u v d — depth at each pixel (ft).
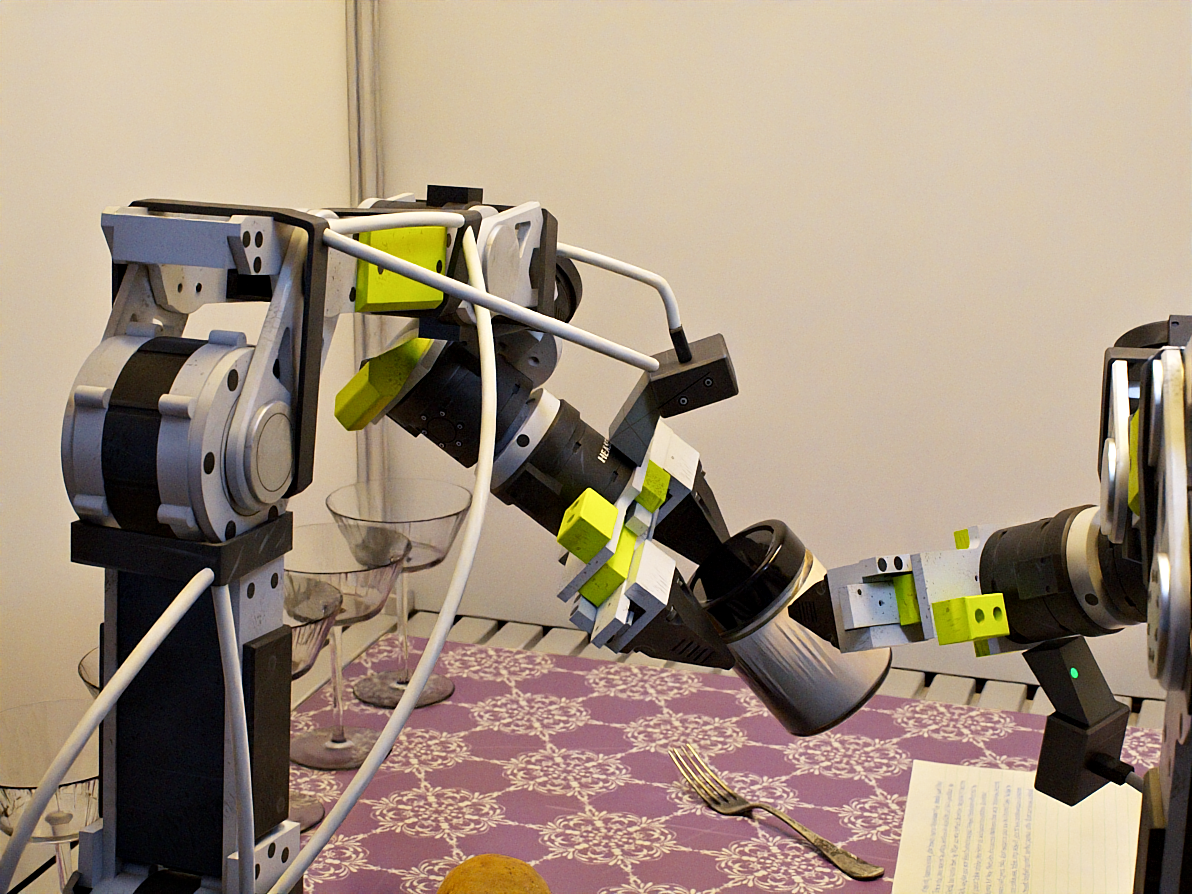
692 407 3.860
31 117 4.471
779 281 5.675
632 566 3.818
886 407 5.672
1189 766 2.501
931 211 5.509
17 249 4.466
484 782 5.146
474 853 4.805
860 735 5.407
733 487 5.856
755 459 5.817
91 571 4.845
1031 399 5.551
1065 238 5.424
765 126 5.584
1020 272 5.479
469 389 3.833
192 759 3.106
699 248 5.719
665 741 5.369
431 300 3.478
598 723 5.471
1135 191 5.344
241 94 5.294
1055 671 3.623
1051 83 5.341
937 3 5.377
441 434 3.866
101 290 4.780
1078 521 3.526
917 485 5.698
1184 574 2.395
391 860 4.773
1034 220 5.436
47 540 4.667
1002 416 5.584
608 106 5.698
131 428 2.940
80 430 2.964
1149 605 2.507
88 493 2.985
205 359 2.969
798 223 5.621
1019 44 5.341
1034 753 5.309
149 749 3.128
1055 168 5.389
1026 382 5.544
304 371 3.047
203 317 5.216
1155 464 2.590
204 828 3.116
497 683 5.712
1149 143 5.306
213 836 3.112
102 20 4.688
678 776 5.180
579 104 5.721
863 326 5.637
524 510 3.937
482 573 6.149
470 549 3.222
